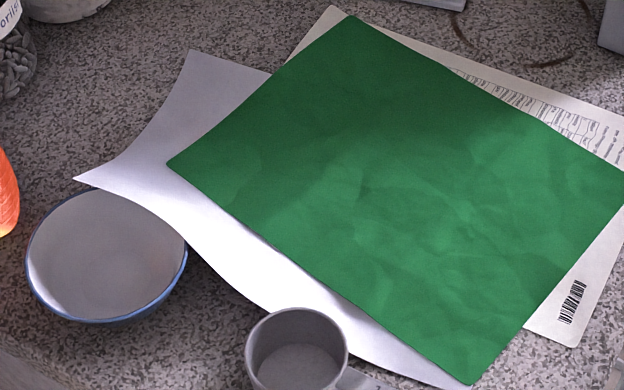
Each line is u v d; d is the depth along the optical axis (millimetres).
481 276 696
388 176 751
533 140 765
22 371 723
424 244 711
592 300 682
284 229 724
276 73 812
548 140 766
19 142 789
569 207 729
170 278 684
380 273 699
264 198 742
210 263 668
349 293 691
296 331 660
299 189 745
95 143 785
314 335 660
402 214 730
